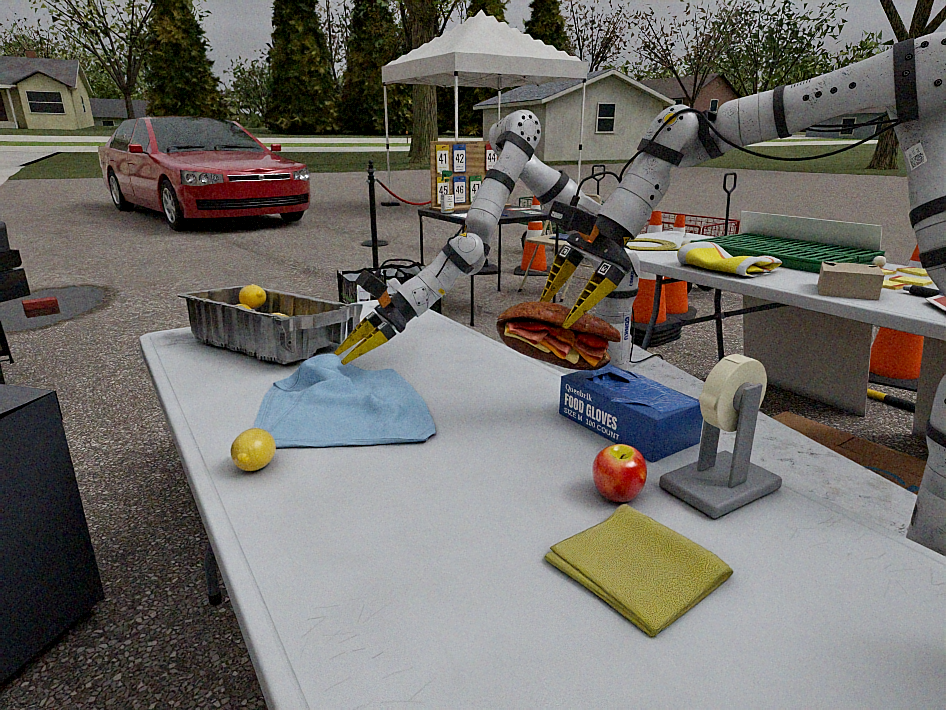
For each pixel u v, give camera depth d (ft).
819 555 2.496
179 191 25.101
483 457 3.230
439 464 3.162
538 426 3.573
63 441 4.941
